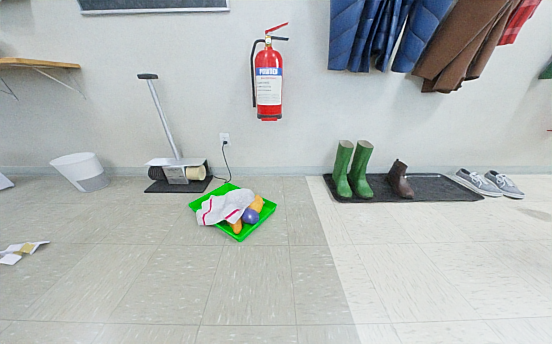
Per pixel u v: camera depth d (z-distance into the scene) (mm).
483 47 758
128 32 830
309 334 481
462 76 799
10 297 554
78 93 993
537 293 566
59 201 1041
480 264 668
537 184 1221
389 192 1136
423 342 461
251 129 1138
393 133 1157
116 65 913
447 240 779
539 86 978
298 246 761
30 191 1139
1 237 782
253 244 771
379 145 1210
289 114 1081
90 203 1027
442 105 1046
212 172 1337
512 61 905
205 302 556
